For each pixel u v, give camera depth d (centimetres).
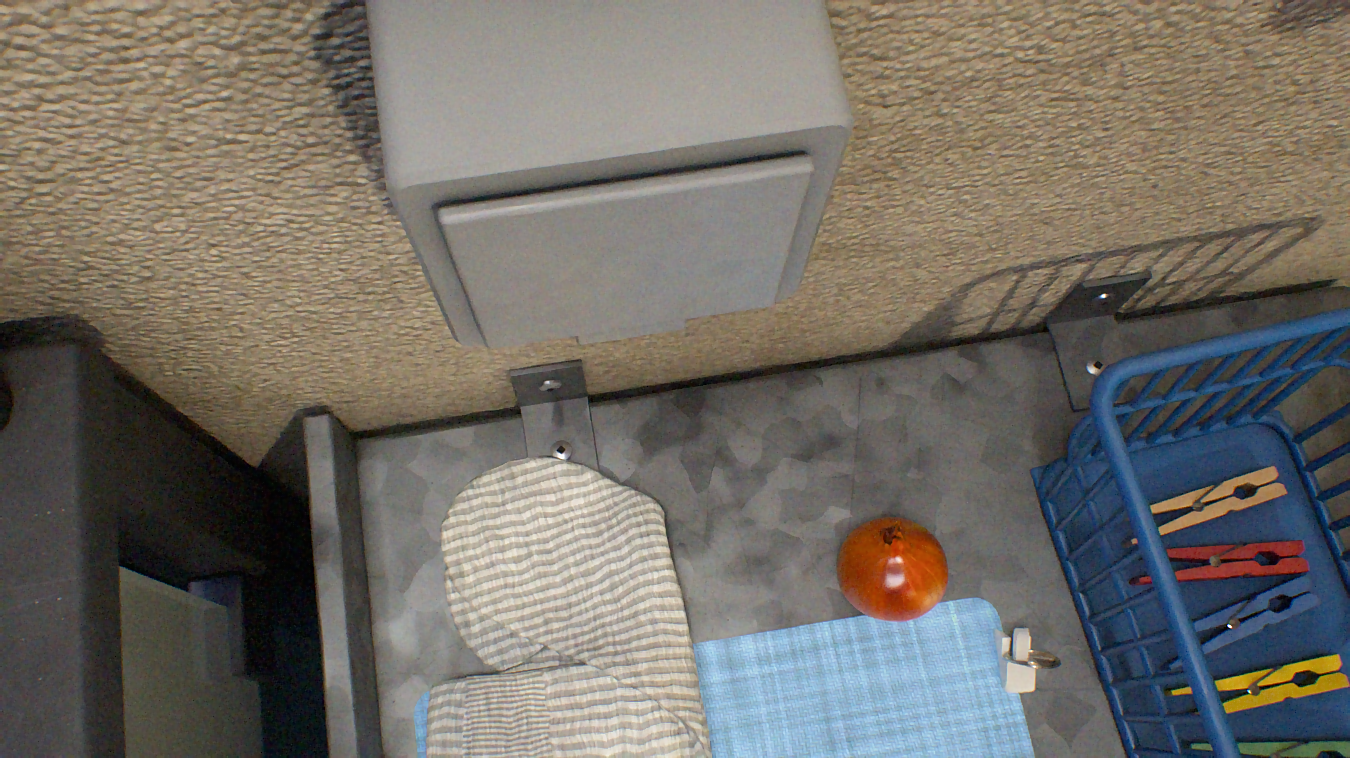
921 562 46.0
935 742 47.3
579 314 27.0
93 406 34.8
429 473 50.5
